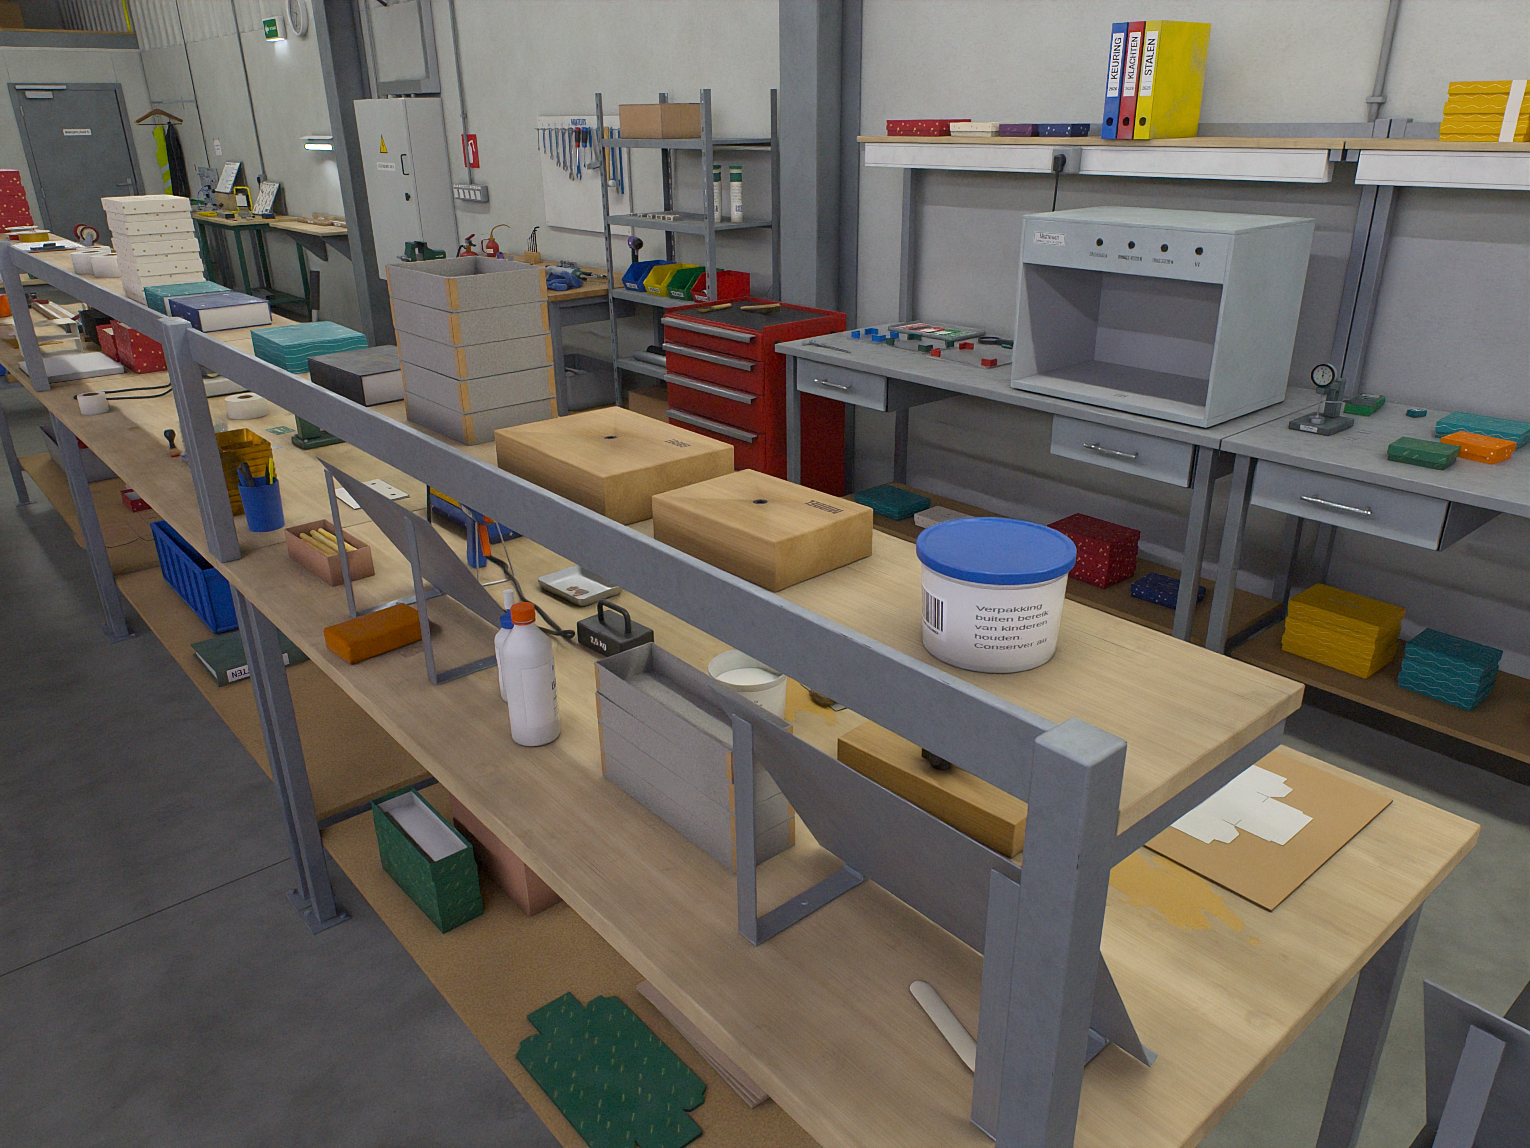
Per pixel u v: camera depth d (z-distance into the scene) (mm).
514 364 1423
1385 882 1242
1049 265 3367
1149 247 2959
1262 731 777
